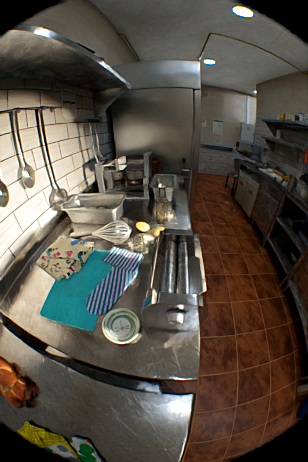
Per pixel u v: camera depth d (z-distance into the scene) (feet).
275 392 1.101
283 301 3.390
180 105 3.101
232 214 7.882
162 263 0.960
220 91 8.923
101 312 1.148
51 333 0.937
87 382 0.679
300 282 2.864
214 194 10.116
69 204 2.314
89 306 1.182
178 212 2.472
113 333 0.990
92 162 3.327
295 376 1.144
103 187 2.886
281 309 3.190
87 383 0.672
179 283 0.910
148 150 4.057
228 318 3.454
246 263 5.011
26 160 1.455
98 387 0.658
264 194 5.297
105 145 3.862
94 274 1.498
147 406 0.548
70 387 0.606
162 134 3.707
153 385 1.801
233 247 5.768
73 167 2.610
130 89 2.738
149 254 1.736
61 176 2.307
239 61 3.366
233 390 1.723
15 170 1.308
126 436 0.284
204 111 10.622
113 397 0.601
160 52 4.112
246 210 7.387
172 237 1.193
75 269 1.517
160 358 0.845
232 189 9.678
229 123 10.779
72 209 2.054
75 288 1.345
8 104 0.786
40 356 0.766
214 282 4.527
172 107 3.173
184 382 2.205
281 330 2.632
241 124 10.315
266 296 3.736
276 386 1.255
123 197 2.260
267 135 6.603
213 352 2.744
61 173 2.286
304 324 2.047
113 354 0.868
